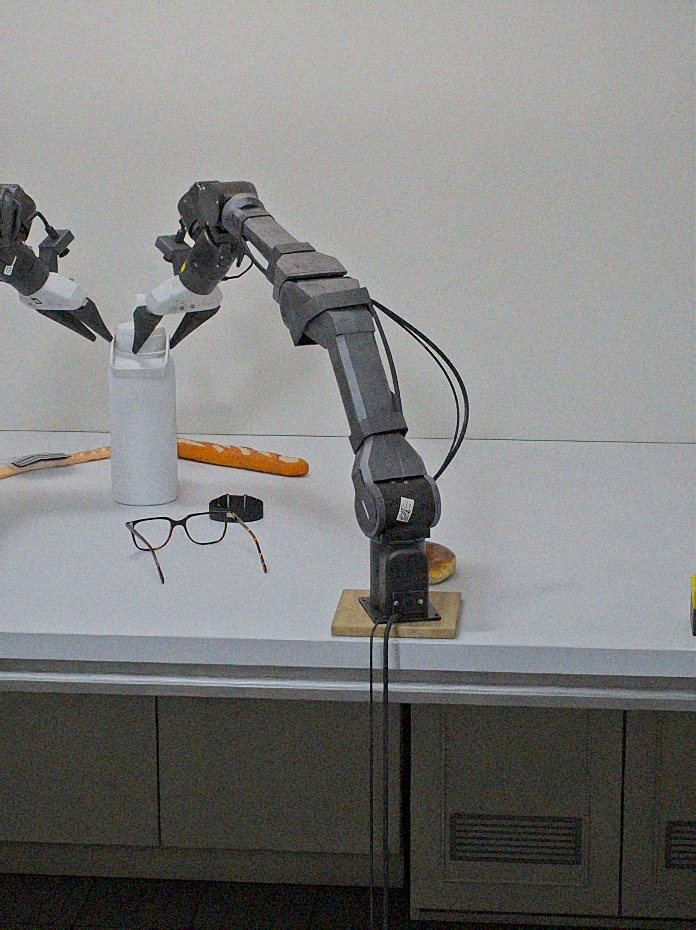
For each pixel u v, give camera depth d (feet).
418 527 8.937
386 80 11.507
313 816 13.518
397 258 11.713
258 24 11.501
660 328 11.672
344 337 9.073
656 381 11.738
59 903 13.628
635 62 11.373
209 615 9.117
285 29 11.494
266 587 9.468
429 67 11.472
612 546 10.019
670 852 13.075
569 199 11.562
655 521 10.398
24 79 11.675
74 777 13.603
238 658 8.878
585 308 11.684
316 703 13.350
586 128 11.471
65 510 10.612
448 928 13.289
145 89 11.630
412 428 11.915
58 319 10.457
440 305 11.750
